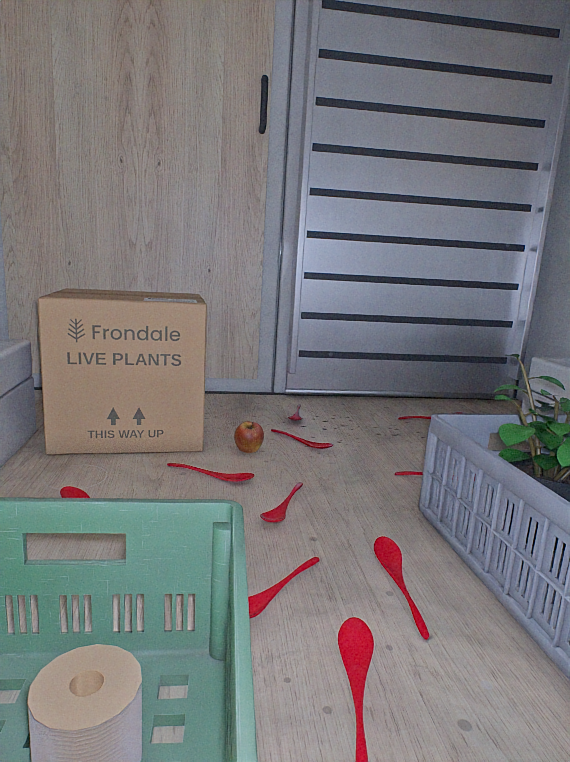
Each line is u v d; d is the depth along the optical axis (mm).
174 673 477
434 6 1309
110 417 993
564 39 1358
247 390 1542
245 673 280
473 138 1397
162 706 441
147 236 1399
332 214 1397
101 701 361
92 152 1334
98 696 364
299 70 1356
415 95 1353
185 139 1355
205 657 498
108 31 1276
